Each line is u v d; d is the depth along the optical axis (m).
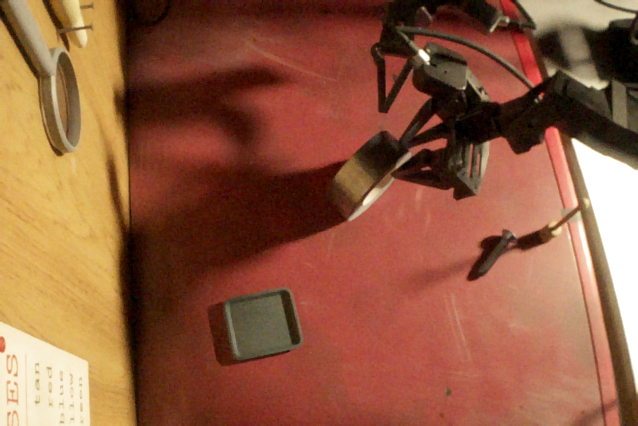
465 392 0.673
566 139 0.826
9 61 0.347
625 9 0.705
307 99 0.792
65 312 0.435
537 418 0.658
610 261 0.756
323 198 0.750
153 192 0.762
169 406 0.685
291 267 0.726
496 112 0.573
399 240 0.730
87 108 0.557
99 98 0.617
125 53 0.815
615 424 0.648
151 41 0.830
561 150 0.757
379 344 0.694
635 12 0.702
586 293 0.698
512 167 0.752
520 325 0.692
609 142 0.503
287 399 0.681
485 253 0.720
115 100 0.713
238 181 0.761
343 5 0.836
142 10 0.848
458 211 0.737
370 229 0.735
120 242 0.680
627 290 0.743
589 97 0.502
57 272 0.424
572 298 0.697
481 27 0.624
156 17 0.843
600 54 0.855
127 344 0.670
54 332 0.404
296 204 0.749
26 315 0.351
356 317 0.705
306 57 0.811
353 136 0.773
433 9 0.628
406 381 0.680
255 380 0.689
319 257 0.728
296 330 0.698
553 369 0.674
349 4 0.836
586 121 0.503
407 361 0.687
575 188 0.824
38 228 0.388
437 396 0.673
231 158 0.771
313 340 0.699
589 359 0.674
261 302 0.712
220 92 0.800
